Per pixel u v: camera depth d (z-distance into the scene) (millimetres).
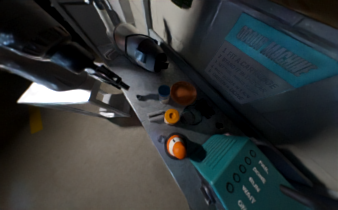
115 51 460
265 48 201
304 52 163
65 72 457
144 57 331
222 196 145
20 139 890
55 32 151
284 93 221
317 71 163
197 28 317
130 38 341
